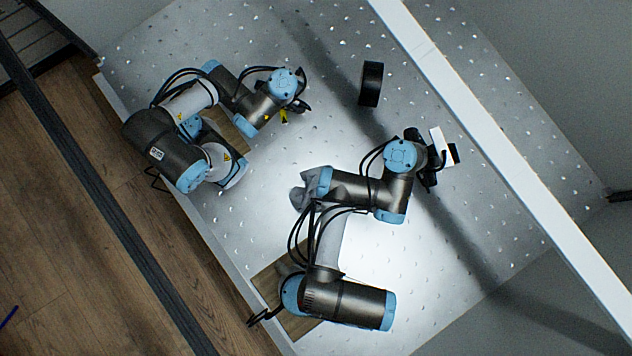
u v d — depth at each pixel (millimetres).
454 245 1367
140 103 1414
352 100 1418
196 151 993
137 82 1422
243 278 1357
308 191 1320
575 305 965
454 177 1391
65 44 2068
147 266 661
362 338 1336
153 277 659
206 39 1439
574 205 1382
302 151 1399
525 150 1401
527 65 1352
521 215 1378
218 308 2043
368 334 1337
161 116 985
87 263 2064
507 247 1367
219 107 1397
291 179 1389
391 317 908
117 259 2066
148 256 658
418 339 1336
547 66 1281
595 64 1129
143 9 1395
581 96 1239
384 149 965
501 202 1383
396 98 1419
